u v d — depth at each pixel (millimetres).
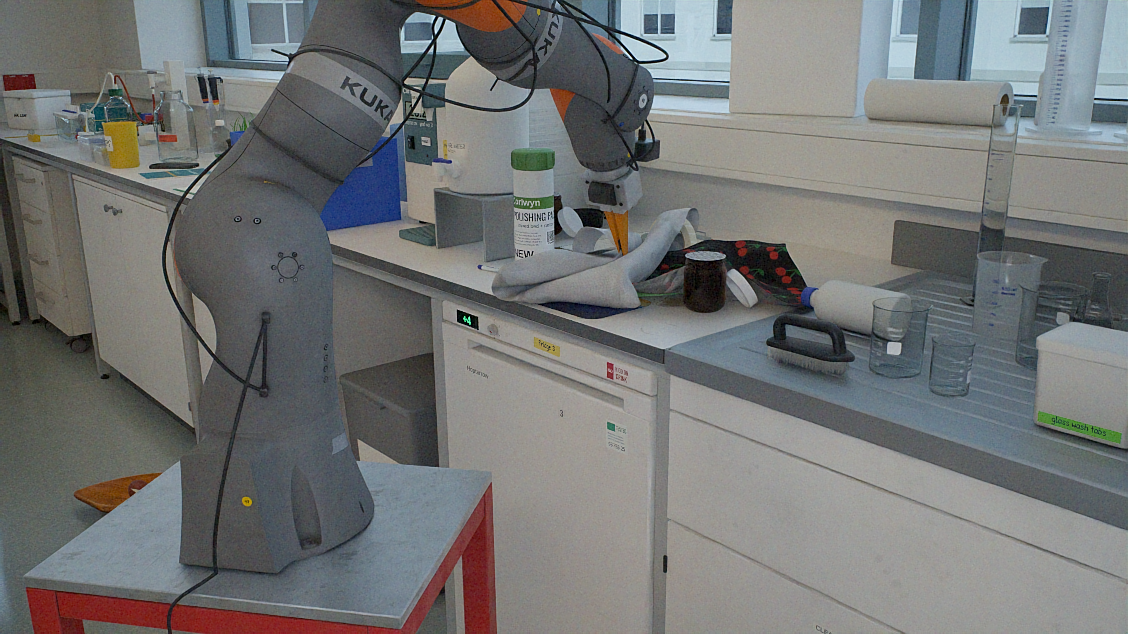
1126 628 1039
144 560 1211
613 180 1612
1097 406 1123
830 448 1286
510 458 1868
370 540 1253
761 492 1392
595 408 1647
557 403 1724
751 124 2124
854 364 1407
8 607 2450
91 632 2346
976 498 1142
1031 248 1750
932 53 2200
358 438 2508
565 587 1813
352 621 1103
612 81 1438
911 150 1856
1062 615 1090
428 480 1417
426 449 2330
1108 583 1044
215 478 1150
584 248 1889
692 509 1505
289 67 1189
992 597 1151
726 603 1489
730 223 2299
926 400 1264
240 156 1195
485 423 1910
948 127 1900
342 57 1162
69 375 4091
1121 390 1100
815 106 2146
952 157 1798
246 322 1124
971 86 1898
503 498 1913
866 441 1241
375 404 2353
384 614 1095
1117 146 1632
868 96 2035
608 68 1387
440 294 1961
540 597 1882
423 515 1316
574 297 1665
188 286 1182
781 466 1355
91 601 1172
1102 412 1121
